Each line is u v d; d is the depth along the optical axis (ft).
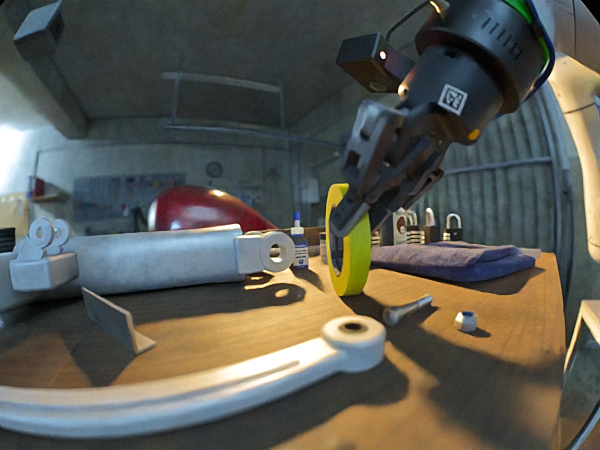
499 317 0.426
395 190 0.669
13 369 0.185
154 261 0.819
